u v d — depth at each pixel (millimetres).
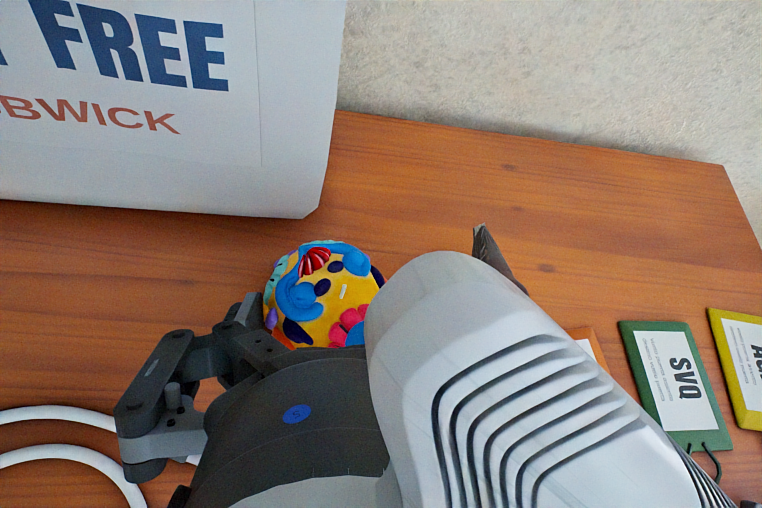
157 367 168
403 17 349
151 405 147
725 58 388
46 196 288
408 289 67
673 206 434
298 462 89
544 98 423
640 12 349
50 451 238
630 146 483
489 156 414
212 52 201
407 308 63
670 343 355
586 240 392
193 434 147
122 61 201
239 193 289
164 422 150
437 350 59
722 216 442
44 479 238
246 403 117
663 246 407
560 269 371
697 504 72
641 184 439
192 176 271
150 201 297
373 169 379
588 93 418
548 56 383
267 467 90
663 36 368
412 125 412
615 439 66
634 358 342
